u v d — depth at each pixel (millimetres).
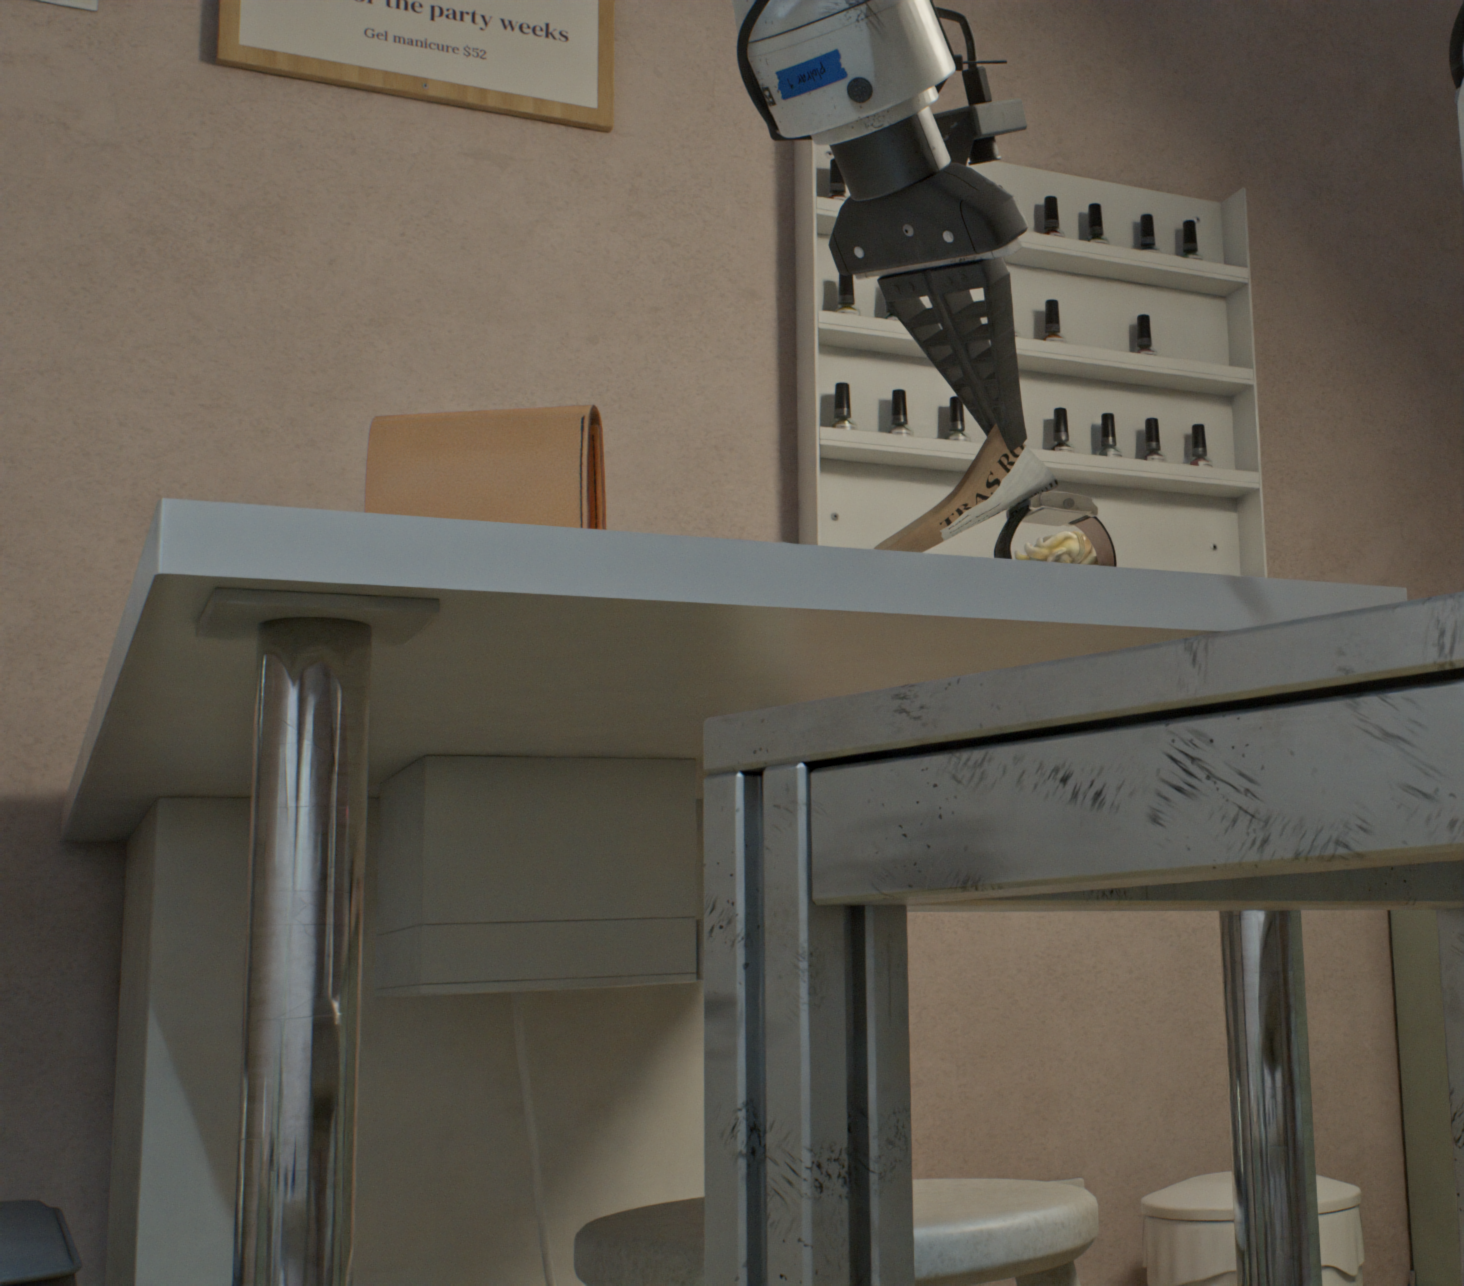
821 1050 513
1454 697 413
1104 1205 2164
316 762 763
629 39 2127
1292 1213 948
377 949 1370
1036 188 2352
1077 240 2304
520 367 2003
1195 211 2466
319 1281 733
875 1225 520
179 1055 1391
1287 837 433
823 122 898
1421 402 2605
